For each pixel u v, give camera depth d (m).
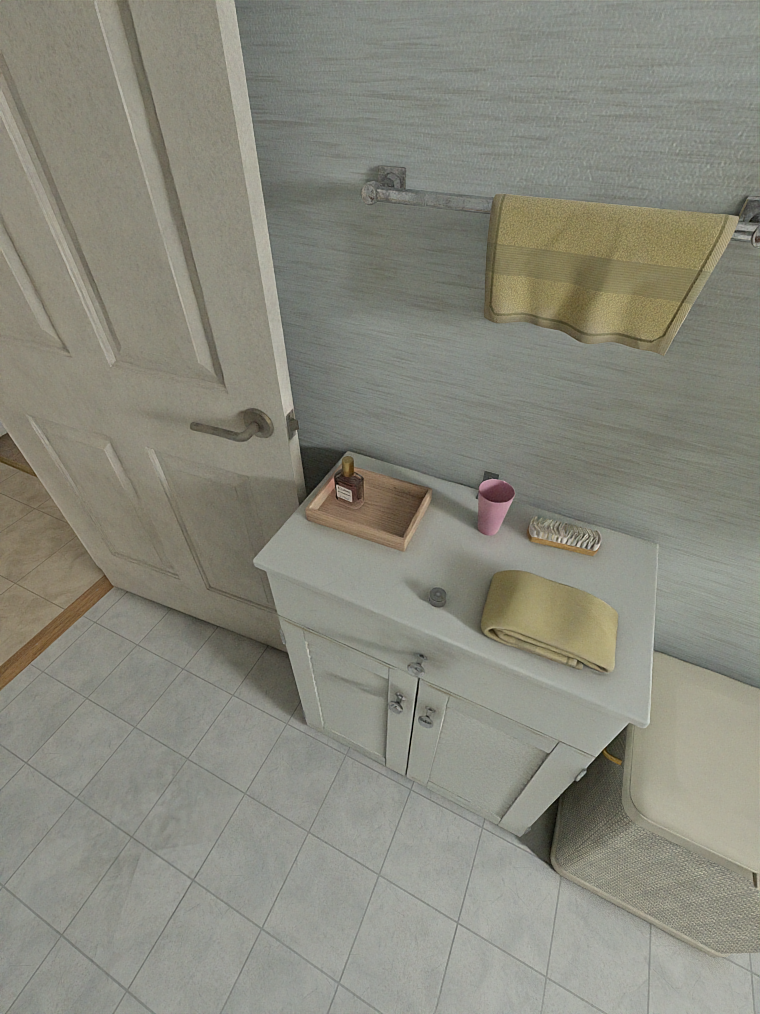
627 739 0.855
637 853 0.853
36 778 1.288
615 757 0.868
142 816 1.224
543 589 0.713
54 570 1.809
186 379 0.883
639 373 0.689
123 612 1.674
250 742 1.357
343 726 1.208
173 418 0.965
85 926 1.070
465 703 0.823
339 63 0.610
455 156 0.618
